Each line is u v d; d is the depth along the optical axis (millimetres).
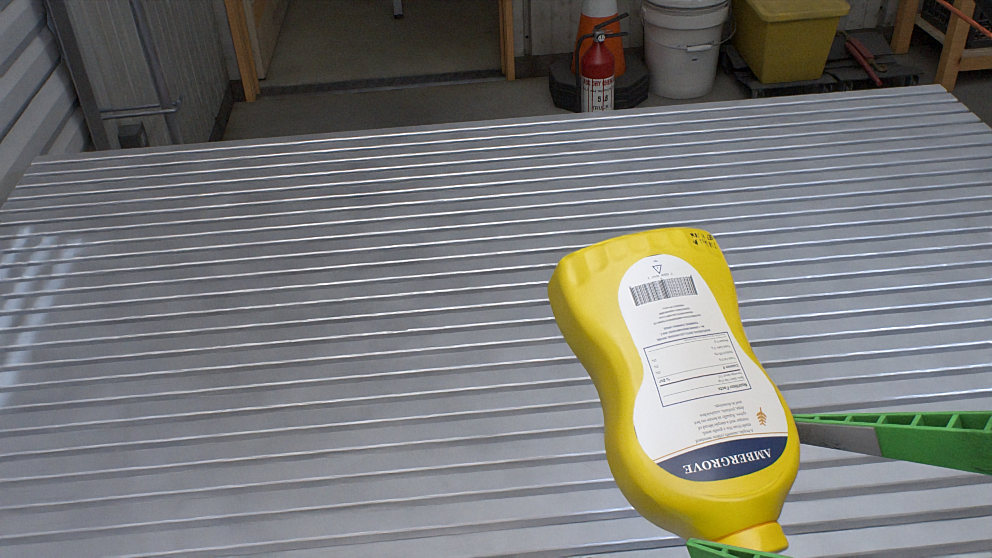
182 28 2887
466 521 741
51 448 831
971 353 874
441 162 1229
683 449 438
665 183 1162
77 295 1022
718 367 460
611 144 1247
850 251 1018
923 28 3469
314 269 1043
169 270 1053
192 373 912
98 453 835
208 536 741
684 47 3241
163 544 737
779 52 3137
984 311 923
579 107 3100
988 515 736
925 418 440
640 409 447
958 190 1110
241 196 1182
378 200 1157
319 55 3875
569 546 717
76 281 1044
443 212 1126
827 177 1149
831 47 3444
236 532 743
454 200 1152
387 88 3565
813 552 701
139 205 1176
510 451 800
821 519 726
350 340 945
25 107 1589
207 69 3153
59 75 1727
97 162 1277
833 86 3391
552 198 1141
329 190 1183
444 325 947
